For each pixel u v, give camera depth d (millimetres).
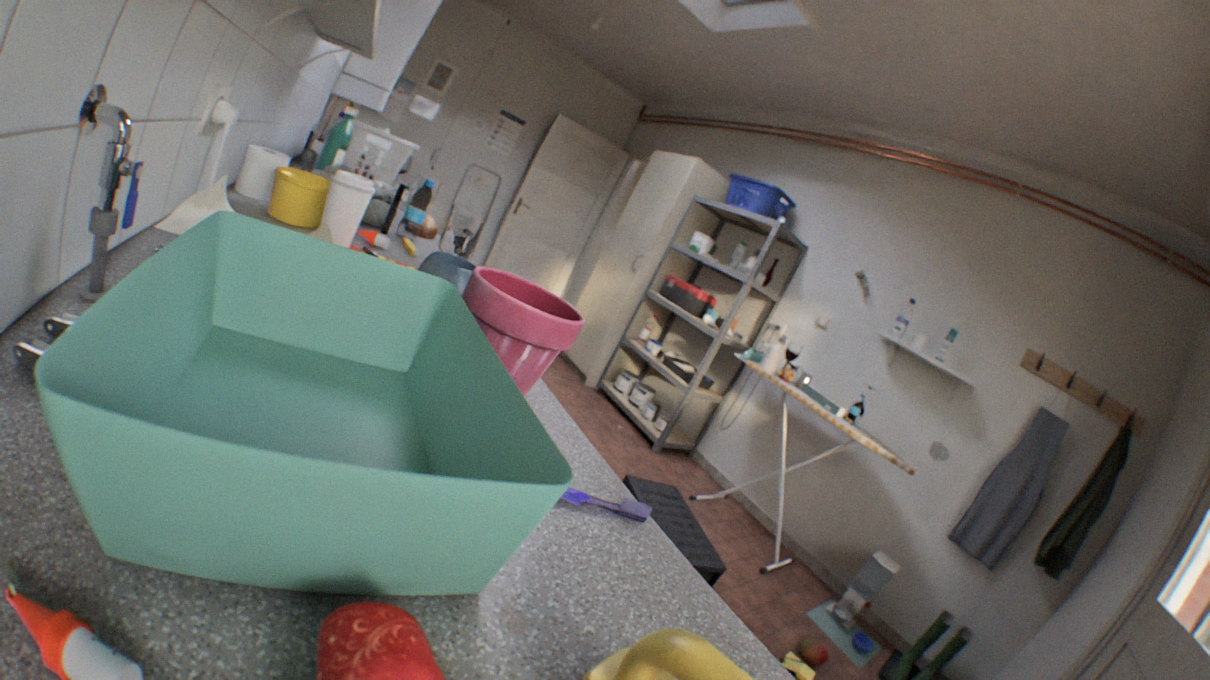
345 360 397
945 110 1857
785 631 1641
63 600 59
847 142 2736
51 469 94
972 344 1909
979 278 1930
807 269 2822
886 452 1826
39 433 98
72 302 181
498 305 438
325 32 803
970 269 1978
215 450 109
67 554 76
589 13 2932
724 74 3052
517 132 4198
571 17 3122
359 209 695
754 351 2583
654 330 3664
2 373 86
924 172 2265
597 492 423
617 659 198
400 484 157
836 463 2371
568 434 513
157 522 106
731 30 2335
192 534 119
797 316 2809
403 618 151
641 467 2639
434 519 178
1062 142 1329
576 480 426
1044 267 1633
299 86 961
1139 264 1177
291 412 284
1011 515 1515
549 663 212
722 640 288
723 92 3403
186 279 227
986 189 1937
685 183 3173
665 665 166
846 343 2504
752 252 3205
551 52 3951
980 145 1908
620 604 288
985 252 1917
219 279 302
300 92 1014
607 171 4634
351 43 864
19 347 101
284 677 122
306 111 1266
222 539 128
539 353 476
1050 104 1195
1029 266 1703
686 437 3209
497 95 3909
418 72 3405
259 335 339
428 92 3550
